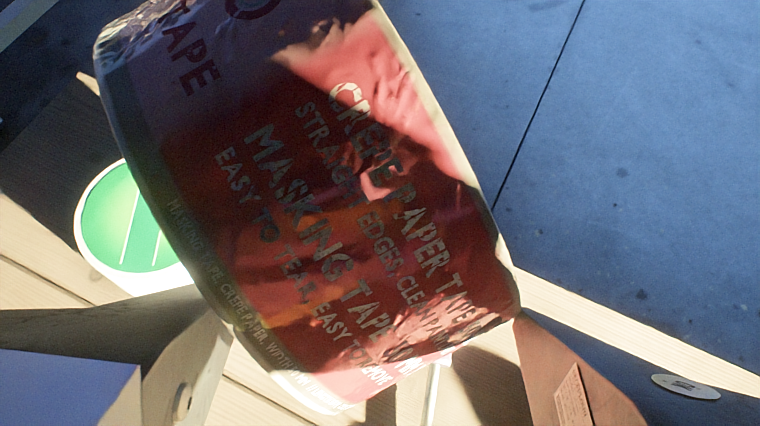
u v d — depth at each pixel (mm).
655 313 1312
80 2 1733
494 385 393
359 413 382
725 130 1566
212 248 86
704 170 1502
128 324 77
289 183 86
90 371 61
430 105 85
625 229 1413
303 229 87
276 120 86
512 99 1598
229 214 86
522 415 384
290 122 85
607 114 1582
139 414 65
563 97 1606
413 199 88
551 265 1362
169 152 87
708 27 1751
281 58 87
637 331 414
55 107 495
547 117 1571
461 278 97
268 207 86
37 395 56
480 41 1699
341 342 98
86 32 1676
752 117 1590
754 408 76
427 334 105
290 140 86
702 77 1655
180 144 87
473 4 1772
